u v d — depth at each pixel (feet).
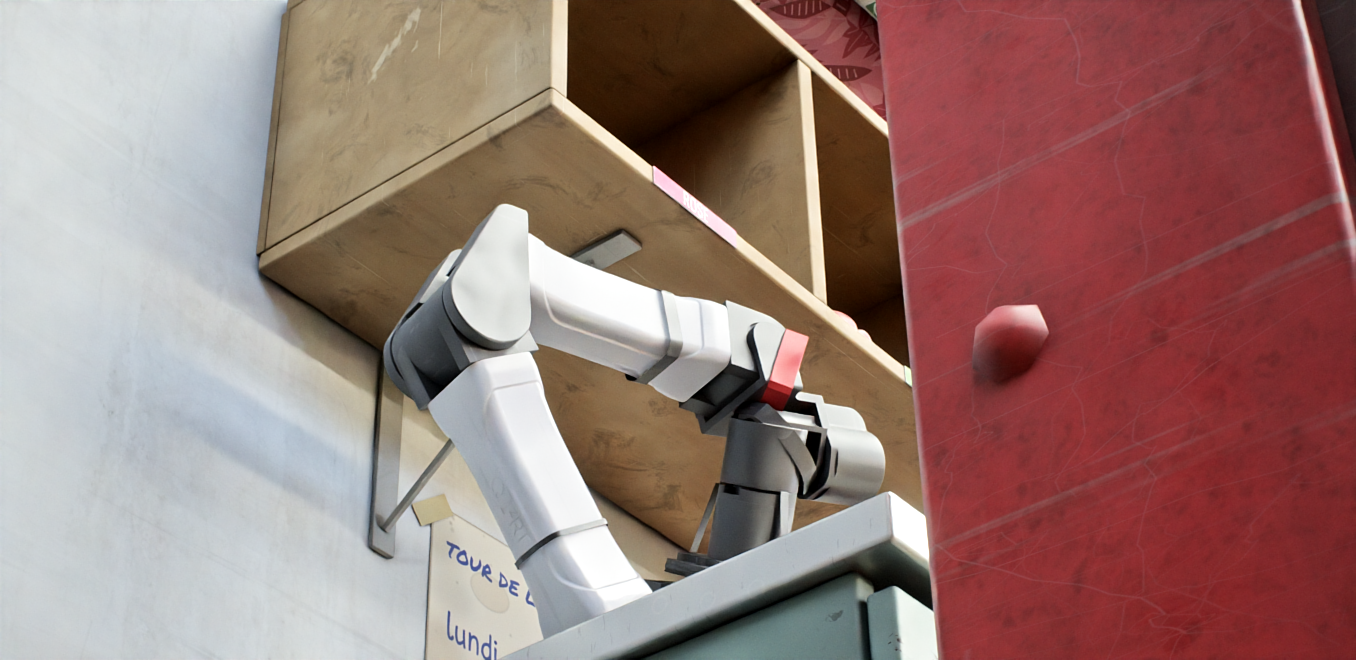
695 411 6.060
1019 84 2.456
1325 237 2.122
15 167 5.743
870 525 4.003
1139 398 2.168
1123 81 2.366
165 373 5.867
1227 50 2.300
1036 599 2.134
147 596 5.522
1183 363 2.155
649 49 6.965
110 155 6.027
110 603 5.424
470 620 6.409
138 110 6.180
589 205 6.090
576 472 5.459
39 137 5.850
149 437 5.735
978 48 2.520
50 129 5.892
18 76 5.878
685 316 5.925
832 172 7.395
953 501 2.248
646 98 7.125
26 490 5.361
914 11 2.612
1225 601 2.009
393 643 6.132
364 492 6.281
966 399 2.298
